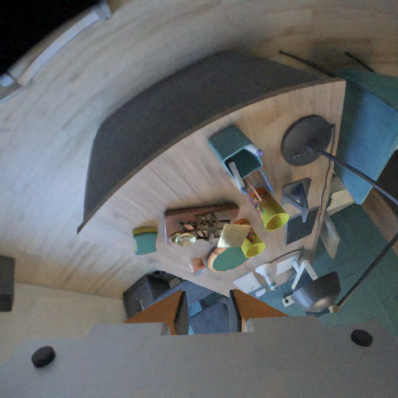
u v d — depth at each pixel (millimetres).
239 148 268
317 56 422
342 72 327
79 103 272
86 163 546
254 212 612
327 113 303
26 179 359
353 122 441
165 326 55
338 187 1082
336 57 422
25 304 775
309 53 403
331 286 369
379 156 437
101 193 321
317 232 1007
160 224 455
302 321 64
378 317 1663
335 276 378
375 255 1705
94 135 451
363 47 328
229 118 260
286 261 1227
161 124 306
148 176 305
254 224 684
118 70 243
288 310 1842
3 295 575
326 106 281
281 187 540
